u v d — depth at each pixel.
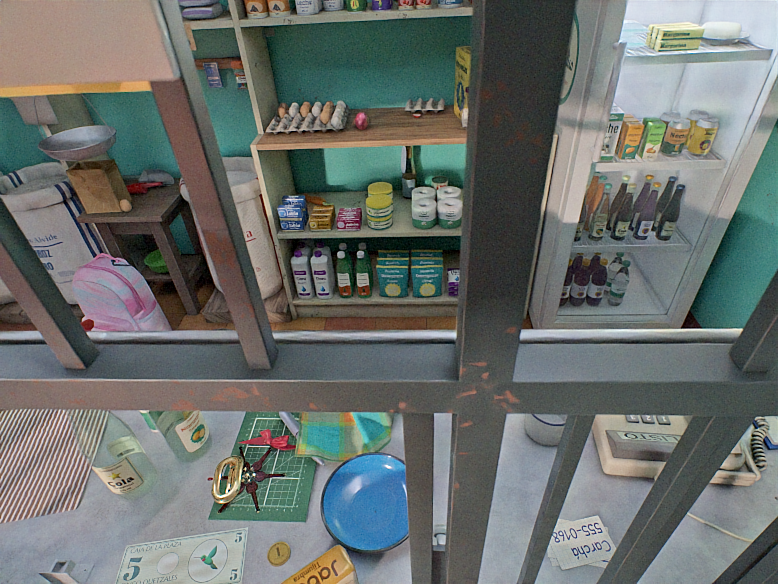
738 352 0.213
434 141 1.723
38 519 0.633
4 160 2.299
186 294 2.304
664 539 0.376
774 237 1.536
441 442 0.694
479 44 0.129
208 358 0.236
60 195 2.041
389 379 0.218
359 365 0.226
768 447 0.657
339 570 0.506
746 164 1.508
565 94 1.629
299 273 2.161
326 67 1.957
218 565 0.574
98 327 2.166
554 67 0.131
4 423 0.762
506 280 0.178
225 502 0.618
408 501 0.350
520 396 0.220
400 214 2.097
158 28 0.131
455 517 0.297
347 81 1.987
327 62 1.945
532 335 0.249
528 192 0.155
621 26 1.285
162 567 0.576
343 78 1.980
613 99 1.349
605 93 1.395
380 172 2.240
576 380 0.212
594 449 0.672
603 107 1.424
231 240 0.181
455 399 0.224
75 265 2.220
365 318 2.304
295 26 1.867
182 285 2.269
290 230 2.017
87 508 0.641
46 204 2.021
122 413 0.768
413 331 0.255
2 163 2.310
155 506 0.639
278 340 0.258
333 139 1.770
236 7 1.595
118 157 2.258
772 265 1.545
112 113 2.125
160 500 0.645
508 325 0.192
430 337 0.252
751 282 1.644
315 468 0.670
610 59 1.337
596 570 0.548
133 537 0.607
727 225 1.648
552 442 0.671
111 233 2.102
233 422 0.742
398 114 1.962
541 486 0.633
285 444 0.691
